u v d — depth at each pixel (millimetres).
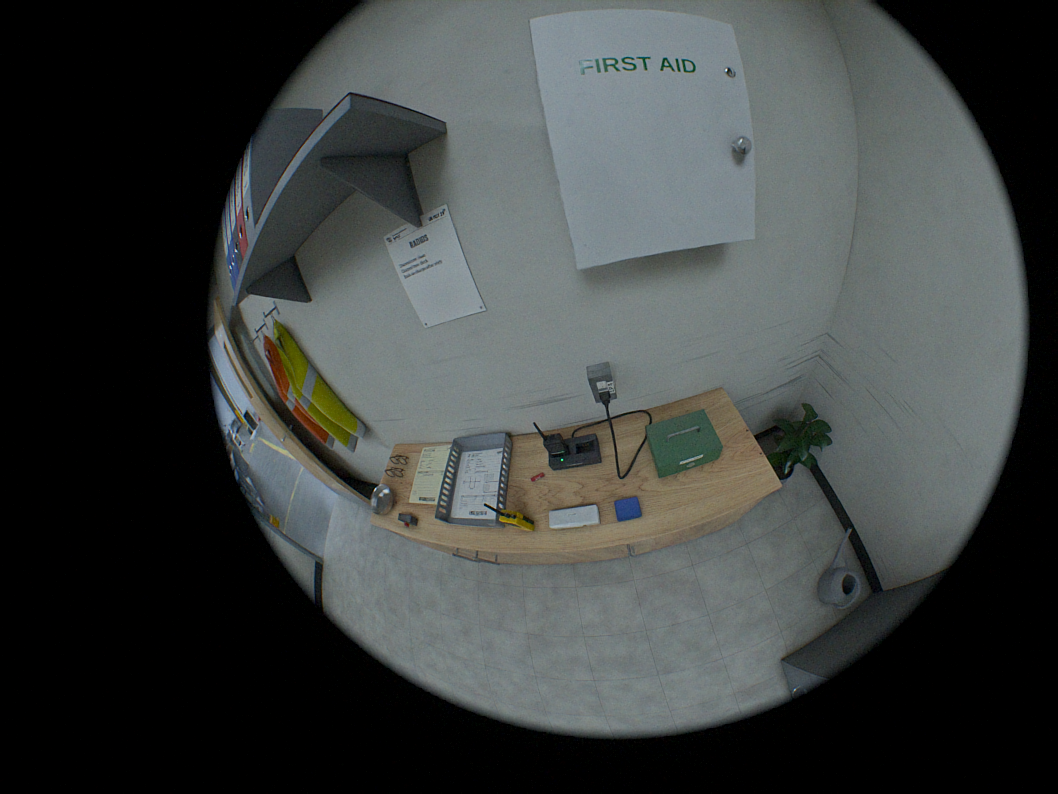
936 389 304
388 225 388
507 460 720
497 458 746
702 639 419
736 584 640
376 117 134
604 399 681
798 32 212
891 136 269
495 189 423
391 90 208
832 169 484
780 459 909
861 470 631
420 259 452
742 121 296
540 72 219
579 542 498
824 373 930
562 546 488
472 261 492
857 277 656
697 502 552
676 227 390
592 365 711
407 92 232
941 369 289
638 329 676
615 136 296
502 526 522
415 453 757
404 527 459
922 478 271
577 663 346
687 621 530
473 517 546
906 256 403
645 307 642
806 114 388
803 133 423
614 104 268
